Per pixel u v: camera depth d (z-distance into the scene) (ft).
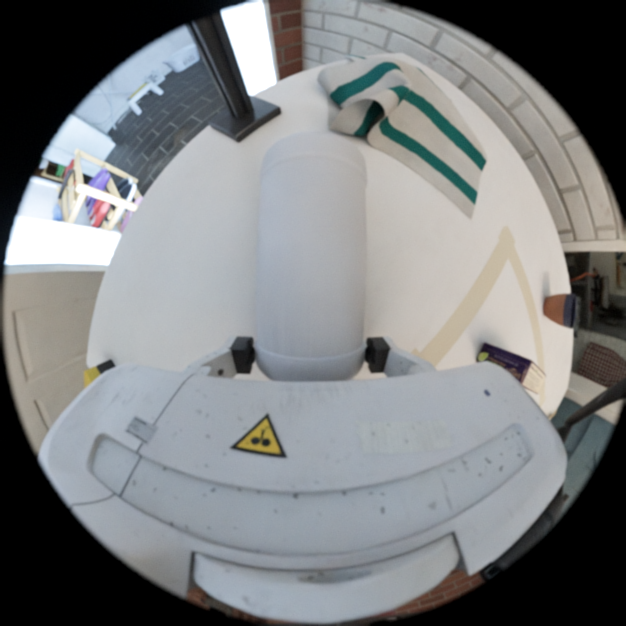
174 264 0.457
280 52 0.560
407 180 0.447
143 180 2.299
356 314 0.301
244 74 0.891
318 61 0.751
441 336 0.523
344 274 0.273
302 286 0.261
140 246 0.437
